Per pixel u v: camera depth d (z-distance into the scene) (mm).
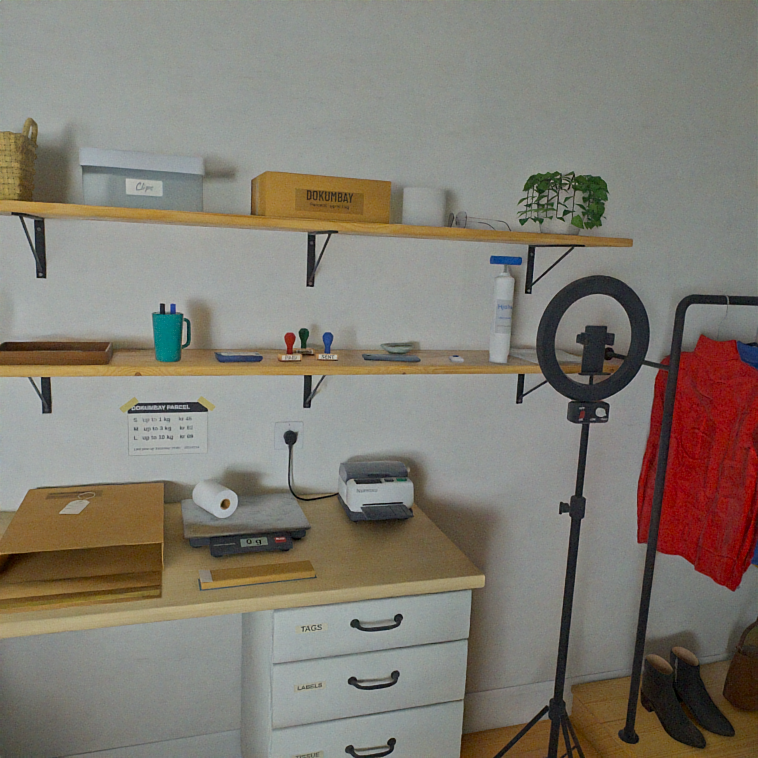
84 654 1934
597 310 2216
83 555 1567
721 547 1956
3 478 1788
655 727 2225
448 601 1561
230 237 1844
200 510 1764
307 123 1848
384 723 1571
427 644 1575
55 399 1790
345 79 1856
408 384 2071
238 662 2075
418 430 2109
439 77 1929
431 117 1943
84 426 1823
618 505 2383
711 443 2047
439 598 1553
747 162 2280
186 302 1841
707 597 2582
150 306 1816
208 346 1879
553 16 1993
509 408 2188
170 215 1510
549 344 1658
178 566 1537
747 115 2247
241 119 1797
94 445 1839
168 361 1625
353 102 1873
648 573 2062
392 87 1896
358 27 1841
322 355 1758
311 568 1513
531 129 2037
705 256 2299
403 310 2024
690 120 2188
